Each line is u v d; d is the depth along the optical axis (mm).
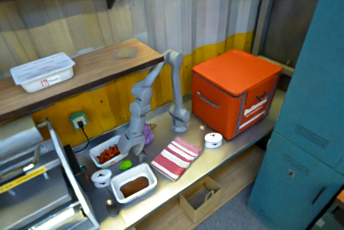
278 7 1397
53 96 692
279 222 1460
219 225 1691
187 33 1208
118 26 996
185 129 1264
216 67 1172
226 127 1142
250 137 1201
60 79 746
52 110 998
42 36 848
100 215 915
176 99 1139
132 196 918
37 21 814
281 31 1461
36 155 670
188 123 1301
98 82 758
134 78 1180
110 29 988
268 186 1402
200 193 1638
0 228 743
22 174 587
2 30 739
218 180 1713
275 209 1439
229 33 1457
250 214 1741
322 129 940
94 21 920
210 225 1695
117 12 958
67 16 831
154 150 1170
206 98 1181
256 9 1435
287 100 1027
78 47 913
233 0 1326
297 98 980
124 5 943
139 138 979
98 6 910
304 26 1321
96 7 907
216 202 1548
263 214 1579
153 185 952
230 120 1098
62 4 802
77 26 869
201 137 1223
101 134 1202
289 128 1082
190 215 1470
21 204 755
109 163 1085
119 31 1011
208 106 1197
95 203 957
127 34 1025
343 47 754
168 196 964
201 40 1344
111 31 995
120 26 998
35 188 801
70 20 844
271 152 1255
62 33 863
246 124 1207
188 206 1419
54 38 872
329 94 857
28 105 661
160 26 1129
